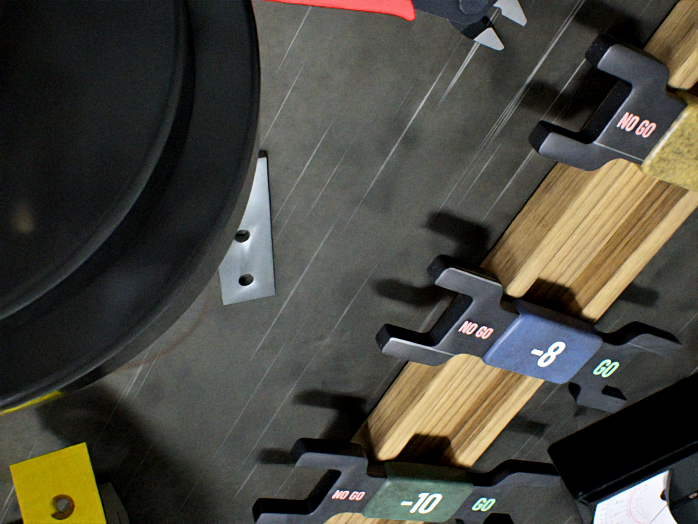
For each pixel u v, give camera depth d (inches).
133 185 2.78
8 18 2.75
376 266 12.07
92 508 11.00
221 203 3.30
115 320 3.19
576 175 11.40
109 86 2.79
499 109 10.91
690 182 11.07
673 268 14.26
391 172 11.03
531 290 13.06
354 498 13.61
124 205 2.78
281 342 12.48
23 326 3.09
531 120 11.20
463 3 9.37
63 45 2.77
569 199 11.40
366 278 12.16
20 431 11.99
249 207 10.48
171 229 3.26
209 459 13.73
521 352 12.36
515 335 12.05
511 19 10.09
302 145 10.32
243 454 13.92
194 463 13.67
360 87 10.04
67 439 12.39
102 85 2.78
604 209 12.37
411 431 13.55
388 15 9.55
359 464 13.03
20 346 3.13
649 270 14.10
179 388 12.43
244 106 3.35
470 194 11.72
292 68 9.60
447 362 12.79
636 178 12.15
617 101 9.98
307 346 12.71
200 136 3.31
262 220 10.67
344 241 11.56
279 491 14.92
